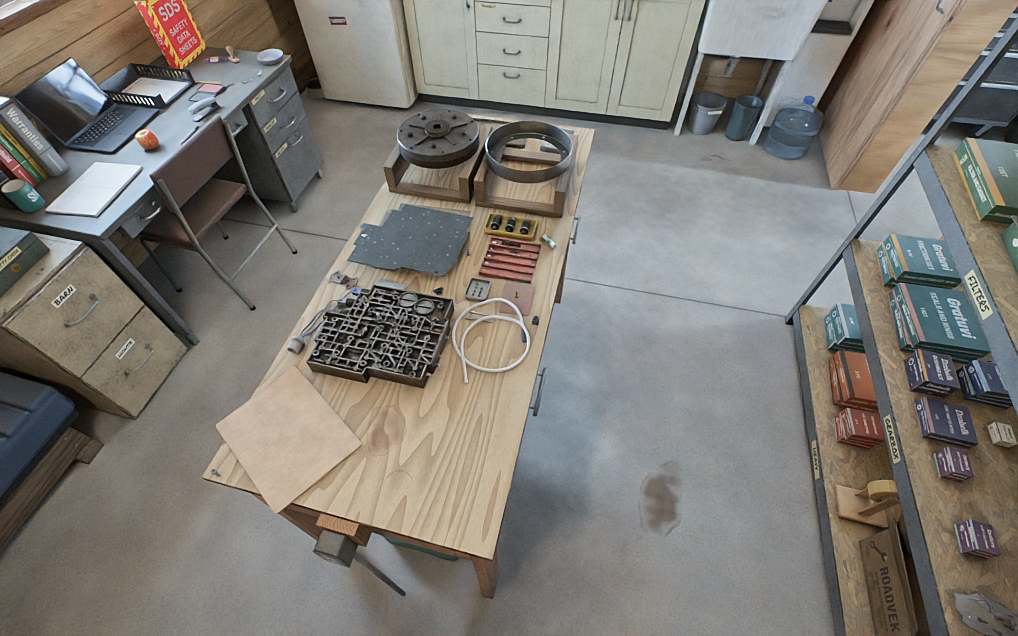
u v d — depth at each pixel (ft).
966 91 4.625
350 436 3.526
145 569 5.752
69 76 6.761
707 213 9.214
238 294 7.791
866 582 5.113
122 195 6.094
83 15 7.113
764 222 9.024
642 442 6.528
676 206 9.357
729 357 7.290
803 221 9.012
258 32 10.496
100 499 6.264
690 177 9.874
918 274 5.471
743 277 8.231
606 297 8.050
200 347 7.663
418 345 3.866
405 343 3.852
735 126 10.332
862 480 5.764
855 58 9.538
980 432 4.655
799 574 5.536
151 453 6.623
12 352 5.748
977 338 4.985
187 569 5.740
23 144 5.991
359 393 3.756
